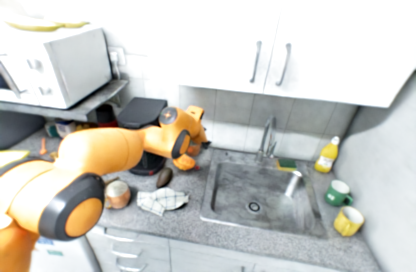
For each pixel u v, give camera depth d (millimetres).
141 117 987
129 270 1107
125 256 1026
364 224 938
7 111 1216
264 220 1147
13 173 404
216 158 1267
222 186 1318
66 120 1312
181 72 810
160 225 905
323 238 900
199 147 1248
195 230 896
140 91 1217
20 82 835
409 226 745
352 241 902
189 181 1111
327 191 1048
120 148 488
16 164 420
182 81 829
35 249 1114
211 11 685
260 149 1216
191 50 760
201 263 1047
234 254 957
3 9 861
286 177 1245
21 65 797
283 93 798
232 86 811
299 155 1299
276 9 657
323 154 1179
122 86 1130
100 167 453
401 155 796
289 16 663
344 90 761
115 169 498
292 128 1205
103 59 1066
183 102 1214
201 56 767
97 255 1169
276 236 898
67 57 842
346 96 771
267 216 1168
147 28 742
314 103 1108
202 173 1163
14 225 371
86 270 1194
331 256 845
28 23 802
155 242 1001
